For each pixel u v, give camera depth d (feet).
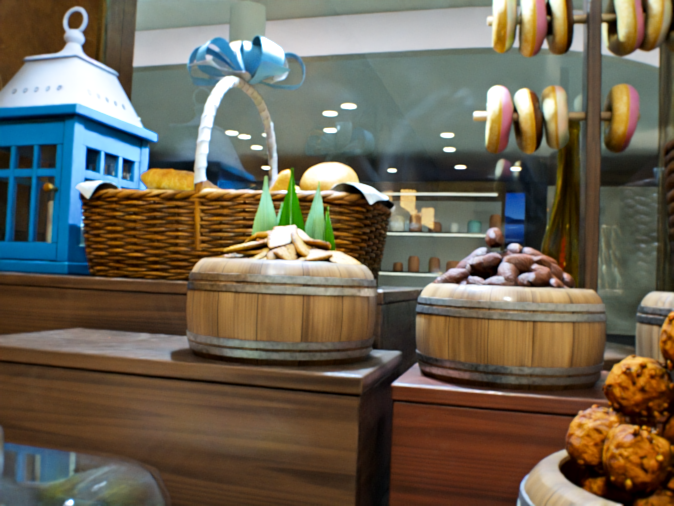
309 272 1.805
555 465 1.213
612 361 2.407
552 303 1.826
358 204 2.582
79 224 3.118
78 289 2.678
